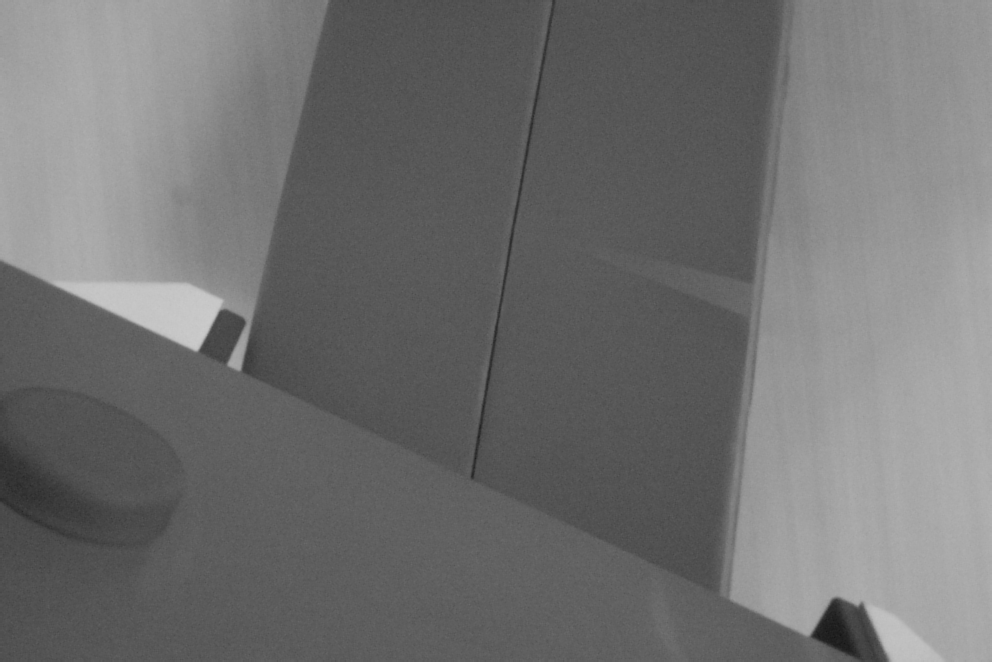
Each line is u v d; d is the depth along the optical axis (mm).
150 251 194
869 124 182
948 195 181
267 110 191
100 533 54
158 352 69
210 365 70
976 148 180
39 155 196
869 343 183
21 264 197
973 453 182
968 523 182
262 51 191
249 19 191
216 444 64
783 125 183
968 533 182
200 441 64
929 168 181
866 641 129
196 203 193
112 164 194
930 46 181
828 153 183
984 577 182
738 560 186
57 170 195
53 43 195
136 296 121
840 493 184
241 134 192
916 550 183
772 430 185
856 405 183
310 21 190
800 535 185
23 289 68
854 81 182
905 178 182
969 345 181
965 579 183
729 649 69
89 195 195
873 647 129
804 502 185
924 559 183
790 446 185
